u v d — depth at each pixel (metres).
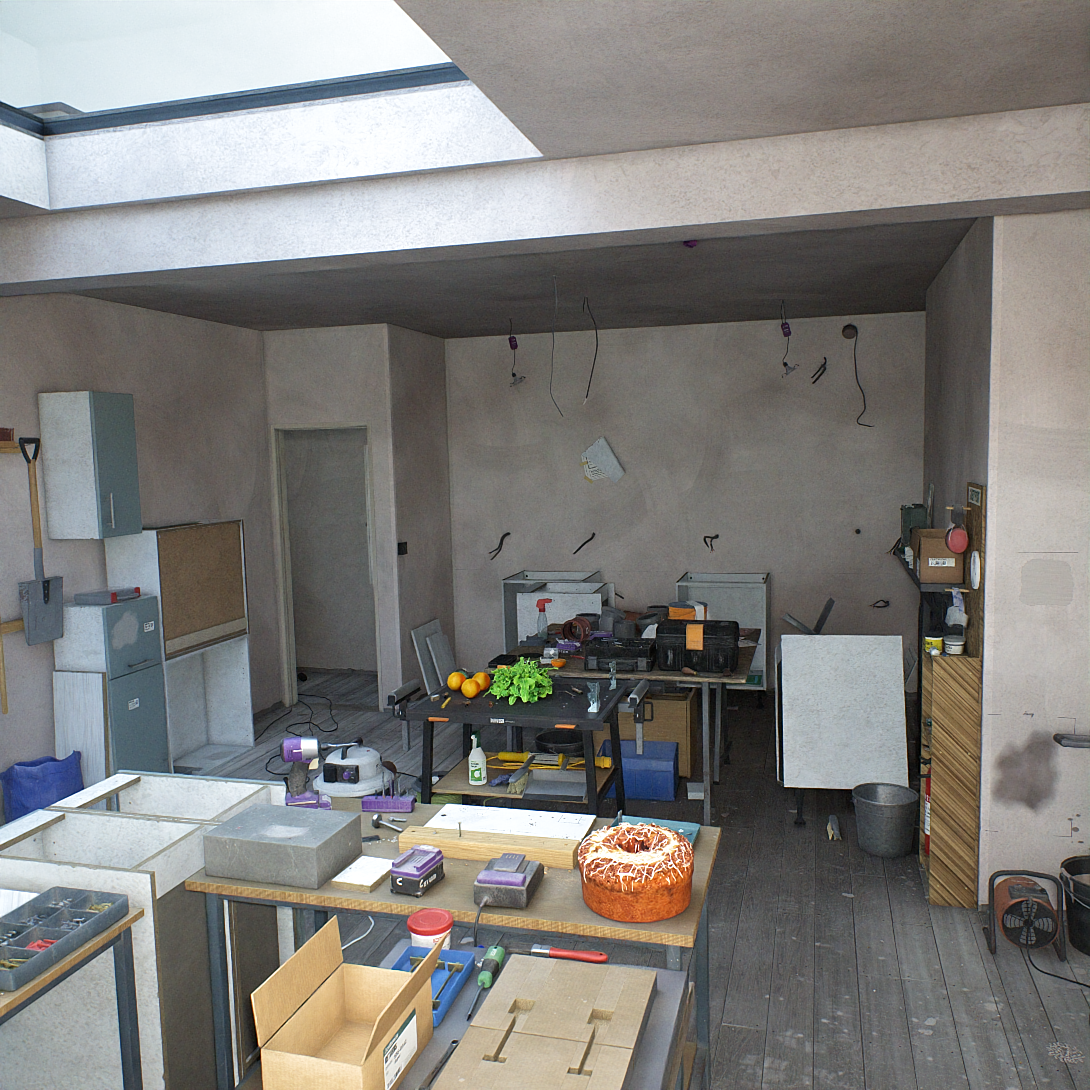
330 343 6.630
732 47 2.114
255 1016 1.480
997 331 3.498
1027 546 3.547
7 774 4.433
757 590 7.010
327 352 6.643
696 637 4.435
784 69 2.247
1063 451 3.483
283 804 2.767
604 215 2.887
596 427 7.257
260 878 2.258
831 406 6.796
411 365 6.896
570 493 7.364
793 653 4.732
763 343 6.873
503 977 1.802
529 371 7.348
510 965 1.843
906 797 4.378
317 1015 1.640
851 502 6.829
